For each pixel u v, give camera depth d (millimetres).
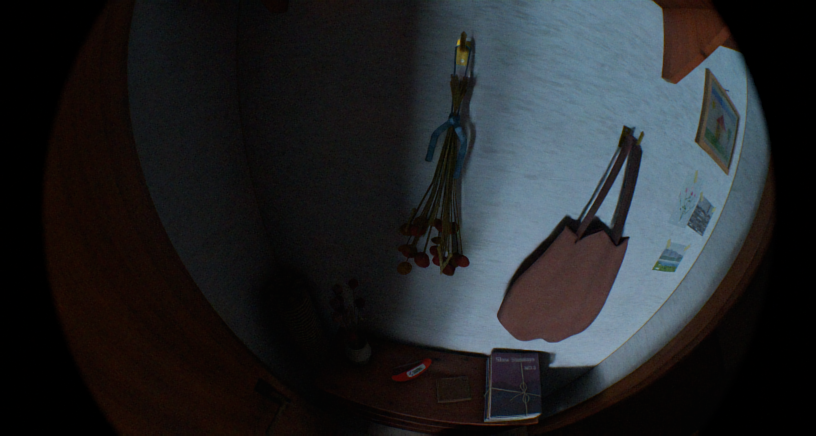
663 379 908
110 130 86
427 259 459
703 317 237
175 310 208
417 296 668
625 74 253
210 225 447
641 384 406
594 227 430
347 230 590
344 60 373
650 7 138
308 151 493
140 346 123
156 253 182
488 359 746
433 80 366
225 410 263
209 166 417
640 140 263
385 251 598
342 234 601
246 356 367
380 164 474
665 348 370
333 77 395
